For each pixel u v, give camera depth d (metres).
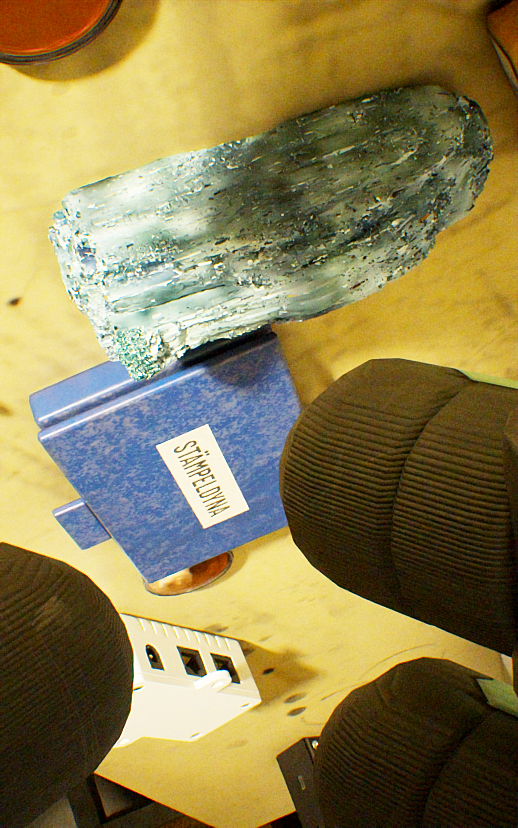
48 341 0.325
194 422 0.350
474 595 0.087
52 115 0.262
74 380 0.338
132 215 0.276
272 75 0.275
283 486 0.104
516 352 0.418
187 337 0.281
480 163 0.289
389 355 0.391
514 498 0.083
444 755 0.103
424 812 0.102
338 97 0.288
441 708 0.107
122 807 2.250
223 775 0.704
